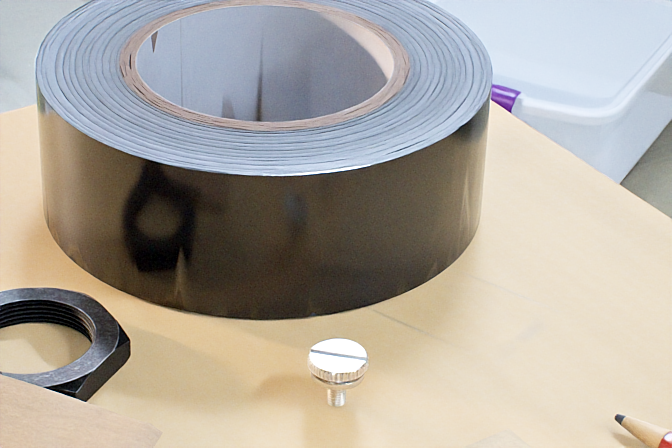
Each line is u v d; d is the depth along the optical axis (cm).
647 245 57.9
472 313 54.4
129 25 58.6
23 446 47.9
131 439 48.2
